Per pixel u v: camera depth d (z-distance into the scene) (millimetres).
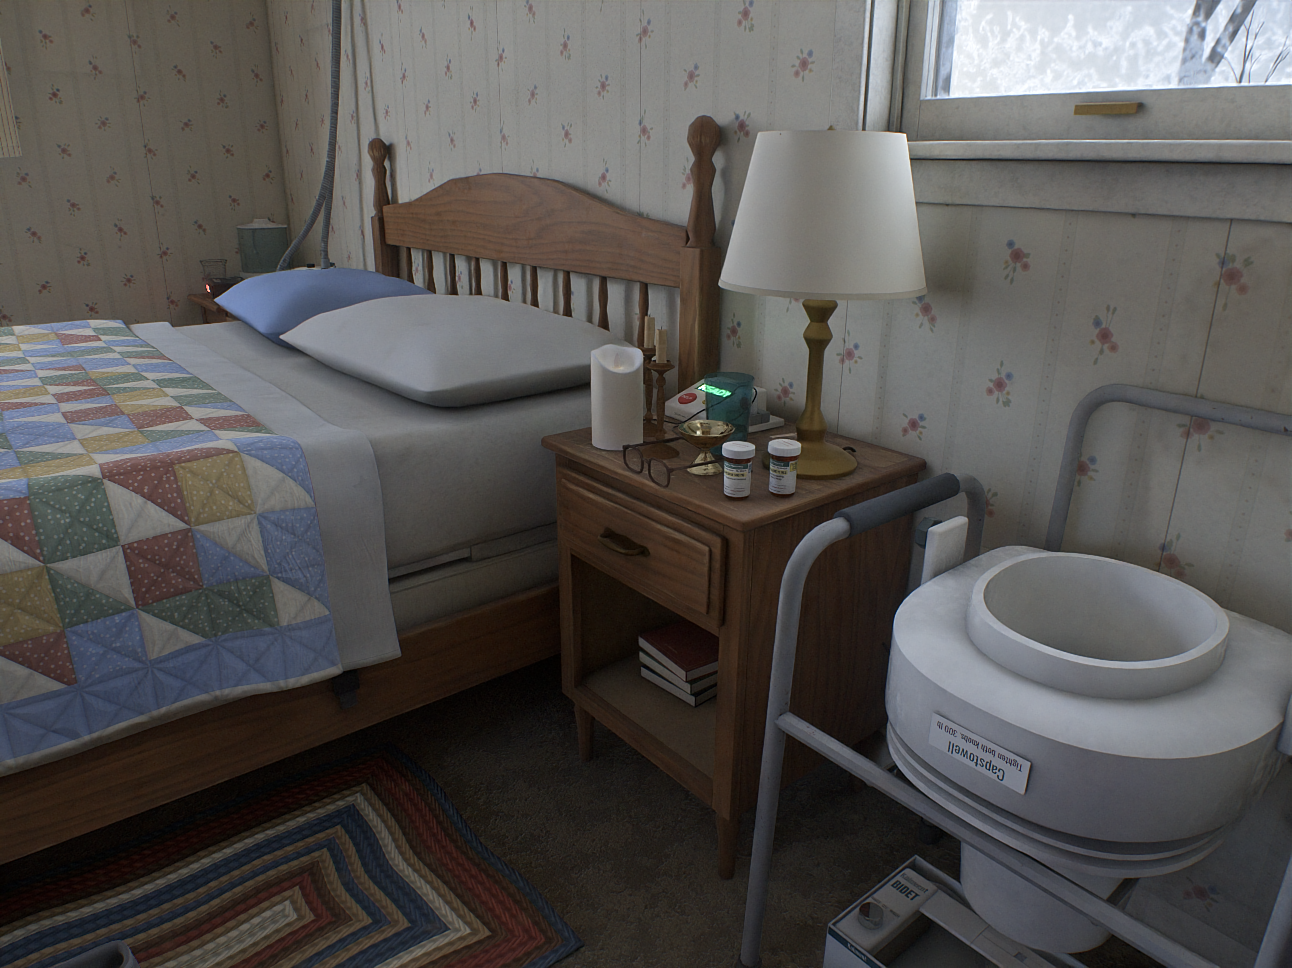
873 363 1371
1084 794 735
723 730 1218
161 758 1169
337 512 1238
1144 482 1084
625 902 1283
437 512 1386
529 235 1972
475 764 1584
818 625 1265
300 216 3230
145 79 2913
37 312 2890
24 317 2869
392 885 1292
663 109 1618
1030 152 1061
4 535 979
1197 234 980
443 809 1448
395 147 2506
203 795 1486
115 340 1966
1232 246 955
